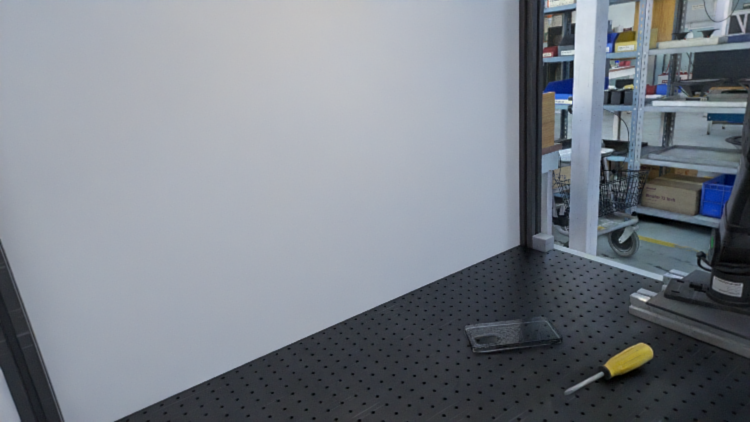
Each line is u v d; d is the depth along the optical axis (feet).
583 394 2.404
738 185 2.247
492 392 2.473
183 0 2.343
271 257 2.878
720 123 19.154
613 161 13.013
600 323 2.975
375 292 3.397
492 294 3.439
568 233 8.934
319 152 2.924
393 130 3.209
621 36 10.792
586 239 8.096
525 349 2.791
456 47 3.380
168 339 2.624
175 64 2.377
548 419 2.267
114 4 2.190
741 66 10.826
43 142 2.141
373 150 3.148
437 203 3.572
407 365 2.749
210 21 2.430
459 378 2.600
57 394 2.373
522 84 3.789
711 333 2.698
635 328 2.895
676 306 2.806
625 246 9.602
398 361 2.793
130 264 2.439
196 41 2.411
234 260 2.749
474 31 3.447
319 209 3.002
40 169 2.154
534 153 3.899
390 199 3.310
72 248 2.283
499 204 3.977
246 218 2.740
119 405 2.548
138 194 2.396
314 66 2.796
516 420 2.278
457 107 3.497
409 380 2.622
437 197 3.560
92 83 2.200
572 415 2.278
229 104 2.561
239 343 2.870
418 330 3.083
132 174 2.363
